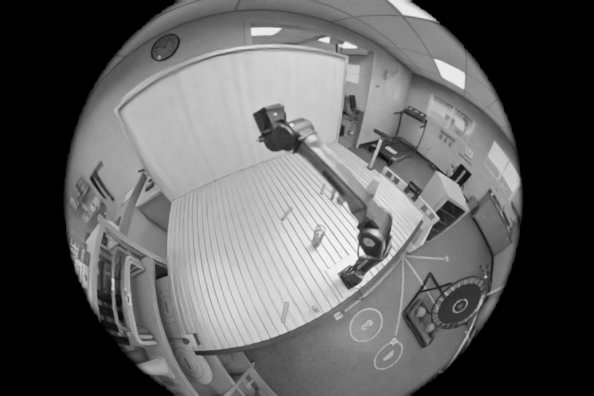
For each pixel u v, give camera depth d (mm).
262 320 411
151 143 502
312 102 903
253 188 911
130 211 656
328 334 791
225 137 806
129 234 567
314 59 619
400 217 711
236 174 1022
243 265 577
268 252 635
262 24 539
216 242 651
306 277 541
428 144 2385
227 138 819
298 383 397
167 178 733
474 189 1262
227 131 783
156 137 506
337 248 624
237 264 580
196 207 813
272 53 505
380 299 944
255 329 381
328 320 890
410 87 1953
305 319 415
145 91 264
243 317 412
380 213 233
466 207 602
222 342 309
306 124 243
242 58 465
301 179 954
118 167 651
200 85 471
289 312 446
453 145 1612
